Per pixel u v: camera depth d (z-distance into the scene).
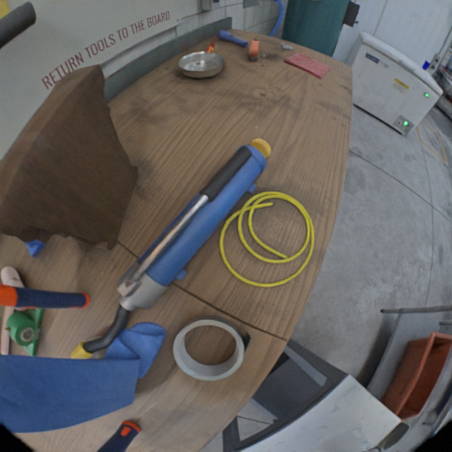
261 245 0.302
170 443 0.109
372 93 1.636
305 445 0.128
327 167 0.384
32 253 0.253
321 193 0.353
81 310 0.231
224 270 0.284
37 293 0.140
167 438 0.117
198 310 0.252
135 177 0.351
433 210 1.262
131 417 0.135
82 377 0.092
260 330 0.239
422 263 1.017
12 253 0.256
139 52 0.501
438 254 1.030
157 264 0.229
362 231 1.193
